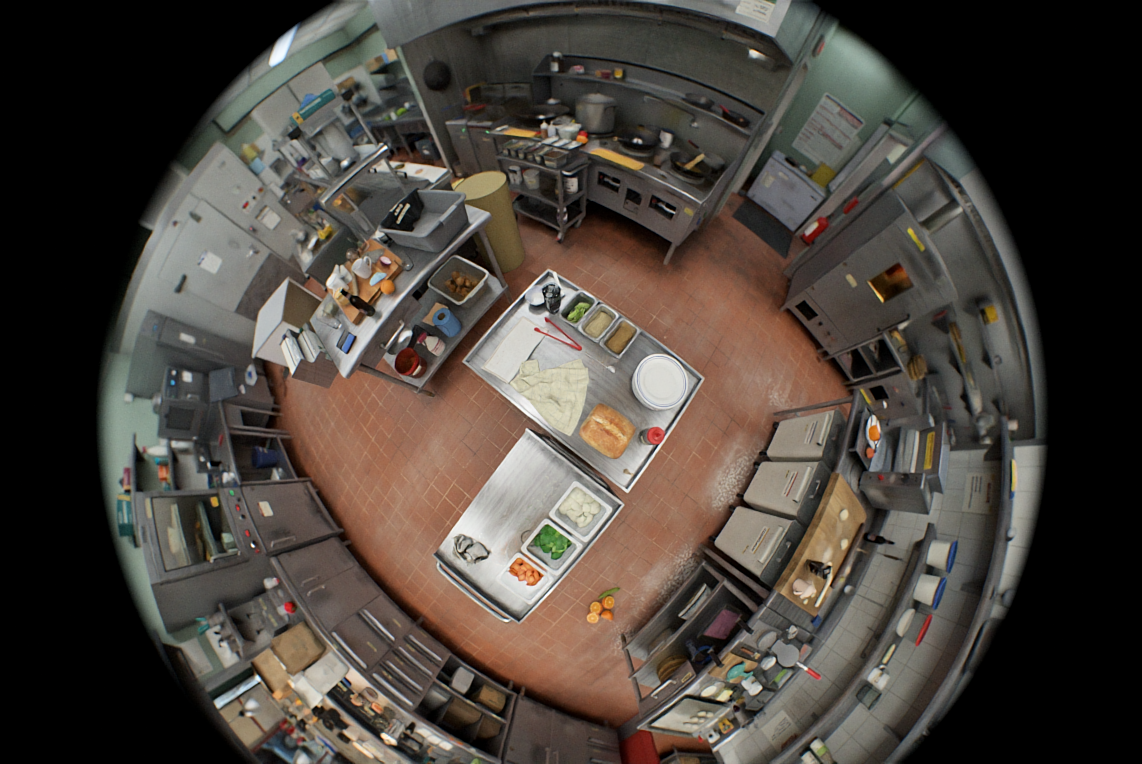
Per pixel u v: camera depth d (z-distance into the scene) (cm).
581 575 164.4
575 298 95.6
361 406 181.6
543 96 125.3
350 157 53.8
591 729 117.7
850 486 84.3
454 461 175.8
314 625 71.5
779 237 212.2
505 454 176.8
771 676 63.5
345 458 175.0
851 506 79.8
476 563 82.7
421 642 125.1
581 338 98.8
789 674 60.7
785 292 199.2
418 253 99.0
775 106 57.3
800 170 139.4
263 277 136.9
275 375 188.0
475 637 154.9
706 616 113.1
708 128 101.5
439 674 129.0
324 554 123.1
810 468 108.2
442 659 124.9
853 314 122.3
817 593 73.7
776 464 144.8
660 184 122.4
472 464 175.6
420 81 78.7
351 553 162.5
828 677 43.3
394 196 96.3
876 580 57.4
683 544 167.1
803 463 118.7
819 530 79.0
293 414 180.7
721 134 100.2
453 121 129.6
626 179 136.4
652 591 162.1
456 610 158.5
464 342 188.5
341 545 145.7
